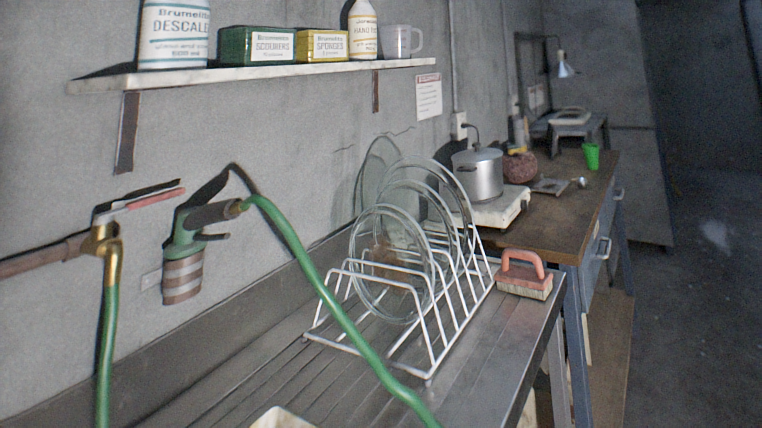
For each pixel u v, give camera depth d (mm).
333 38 905
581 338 996
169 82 567
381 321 819
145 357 645
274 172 883
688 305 2052
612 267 2158
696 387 1576
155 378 653
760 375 1615
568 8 3033
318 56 863
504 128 2098
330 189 1012
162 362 664
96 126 635
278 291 851
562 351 891
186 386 690
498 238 1122
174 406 655
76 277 595
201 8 675
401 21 1378
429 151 1429
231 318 764
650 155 2645
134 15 696
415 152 1352
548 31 3085
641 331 1888
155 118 703
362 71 1168
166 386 665
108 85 548
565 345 1299
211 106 784
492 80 2040
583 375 974
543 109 2805
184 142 737
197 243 675
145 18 619
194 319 713
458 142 1629
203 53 671
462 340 744
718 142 4212
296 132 943
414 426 583
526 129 2161
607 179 1562
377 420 598
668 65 4514
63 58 612
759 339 1804
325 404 635
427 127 1437
